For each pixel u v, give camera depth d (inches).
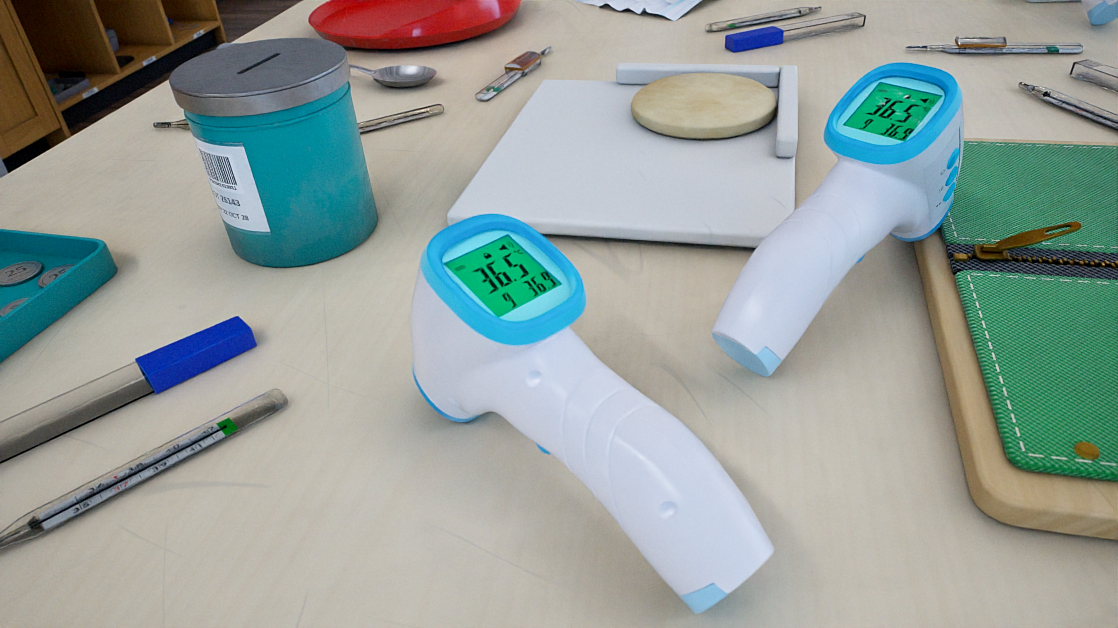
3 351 14.96
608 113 21.71
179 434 13.04
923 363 13.33
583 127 21.02
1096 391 11.55
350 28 31.32
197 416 13.37
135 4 120.19
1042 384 11.74
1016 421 11.16
